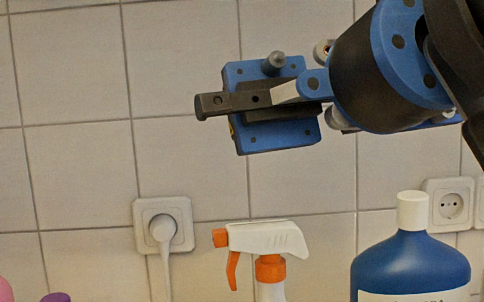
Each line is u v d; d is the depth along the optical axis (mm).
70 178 782
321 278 830
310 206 802
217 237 576
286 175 790
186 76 753
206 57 748
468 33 179
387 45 223
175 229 786
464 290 603
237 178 789
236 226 584
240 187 792
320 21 741
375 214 808
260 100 276
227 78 286
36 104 756
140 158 778
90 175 782
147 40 740
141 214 787
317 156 785
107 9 729
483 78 184
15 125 762
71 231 801
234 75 286
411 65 225
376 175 794
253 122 279
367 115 259
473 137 205
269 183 792
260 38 744
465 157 792
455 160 792
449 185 790
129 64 747
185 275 822
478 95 191
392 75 225
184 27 737
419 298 594
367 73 238
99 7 728
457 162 793
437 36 203
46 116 760
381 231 815
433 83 226
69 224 799
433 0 197
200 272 822
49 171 779
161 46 742
